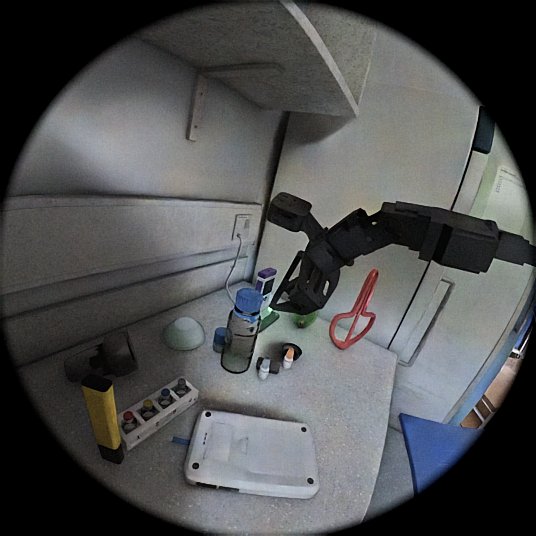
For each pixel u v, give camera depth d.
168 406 0.354
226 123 0.578
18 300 0.330
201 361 0.493
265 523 0.246
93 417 0.234
